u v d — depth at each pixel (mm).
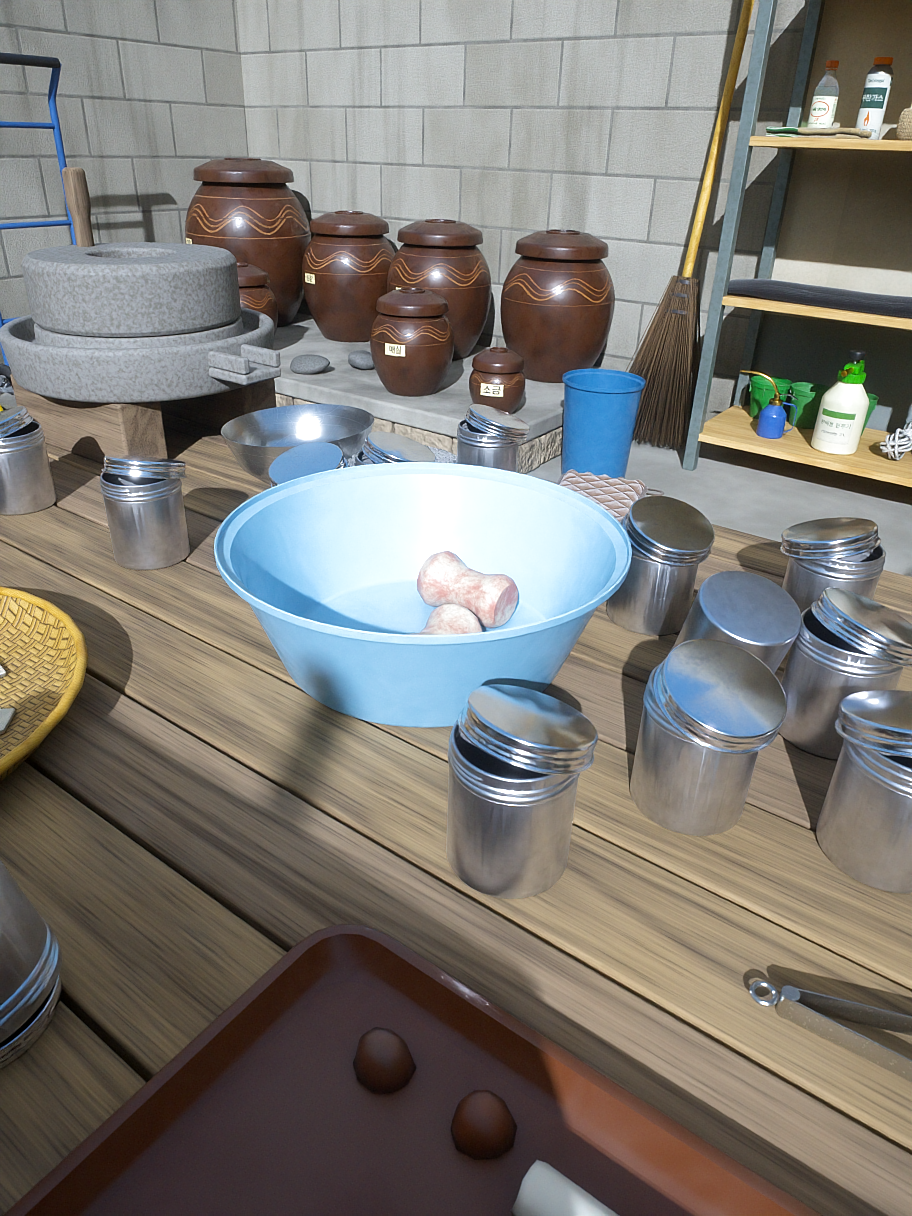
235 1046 431
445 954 497
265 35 3453
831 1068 441
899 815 519
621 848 585
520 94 2924
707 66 2550
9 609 787
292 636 642
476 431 1144
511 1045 431
